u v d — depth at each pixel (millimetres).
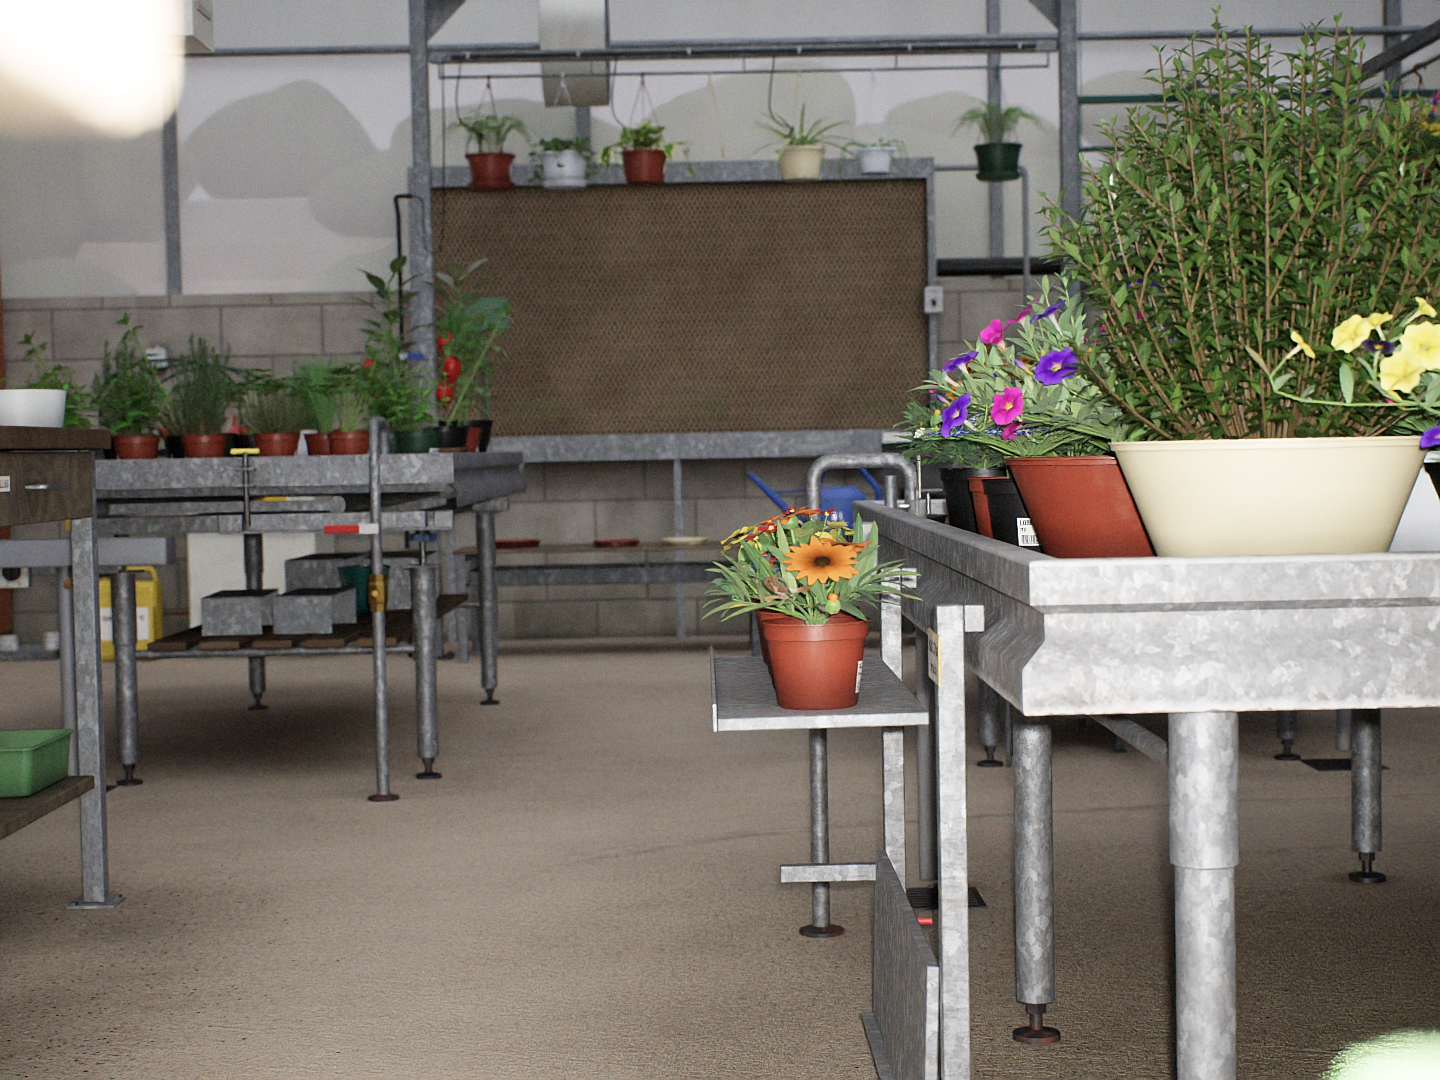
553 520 8692
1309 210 1669
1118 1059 2623
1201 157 1746
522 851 4079
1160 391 1789
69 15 160
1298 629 1716
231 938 3389
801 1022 2826
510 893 3692
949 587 2374
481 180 7872
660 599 8710
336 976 3128
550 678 7191
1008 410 2010
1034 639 1754
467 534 8691
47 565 4846
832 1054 2674
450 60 7899
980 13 8719
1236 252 1802
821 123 7921
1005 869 3813
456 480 4958
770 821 4352
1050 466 2082
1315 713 5876
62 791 3468
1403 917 3369
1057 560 1702
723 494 8694
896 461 3303
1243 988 2954
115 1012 2949
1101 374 1806
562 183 7861
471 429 5991
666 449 8544
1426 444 1596
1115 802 4496
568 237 8539
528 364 8559
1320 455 1711
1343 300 1707
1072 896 3575
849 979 3049
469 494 5032
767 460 8690
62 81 170
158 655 5008
